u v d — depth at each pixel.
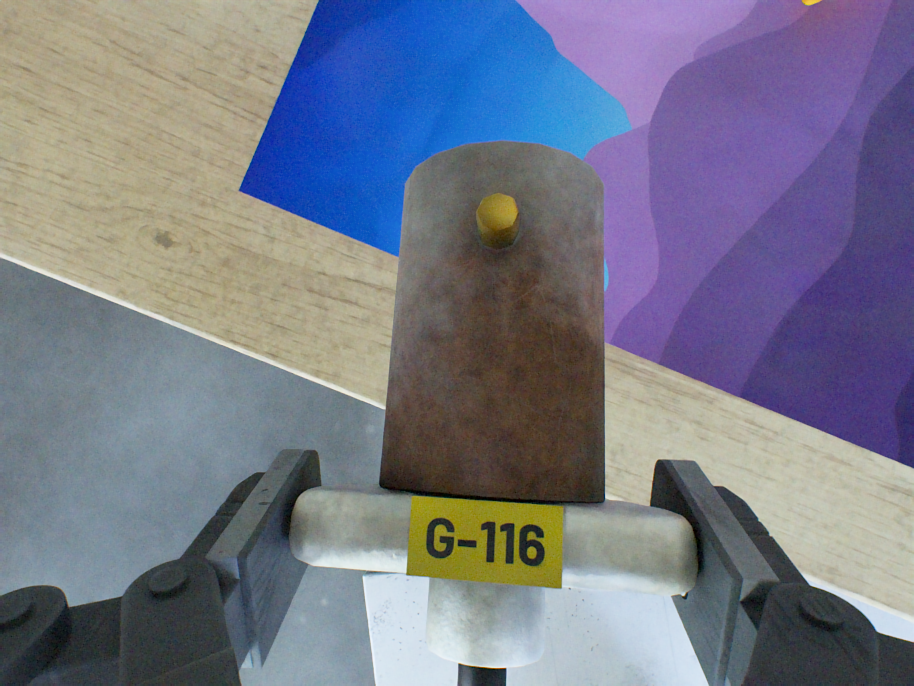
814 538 0.230
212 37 0.265
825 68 0.237
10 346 1.248
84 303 1.236
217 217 0.261
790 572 0.088
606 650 0.414
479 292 0.105
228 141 0.262
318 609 1.155
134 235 0.265
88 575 1.207
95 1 0.272
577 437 0.103
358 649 1.143
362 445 1.161
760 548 0.093
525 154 0.111
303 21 0.261
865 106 0.235
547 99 0.248
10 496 1.232
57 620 0.074
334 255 0.255
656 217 0.241
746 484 0.233
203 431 1.196
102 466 1.215
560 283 0.107
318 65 0.259
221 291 0.260
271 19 0.263
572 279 0.109
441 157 0.116
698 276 0.239
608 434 0.240
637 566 0.091
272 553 0.096
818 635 0.070
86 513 1.213
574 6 0.249
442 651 0.104
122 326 1.225
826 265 0.234
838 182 0.235
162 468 1.201
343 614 1.150
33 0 0.275
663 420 0.238
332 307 0.254
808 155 0.236
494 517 0.094
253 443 1.184
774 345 0.234
